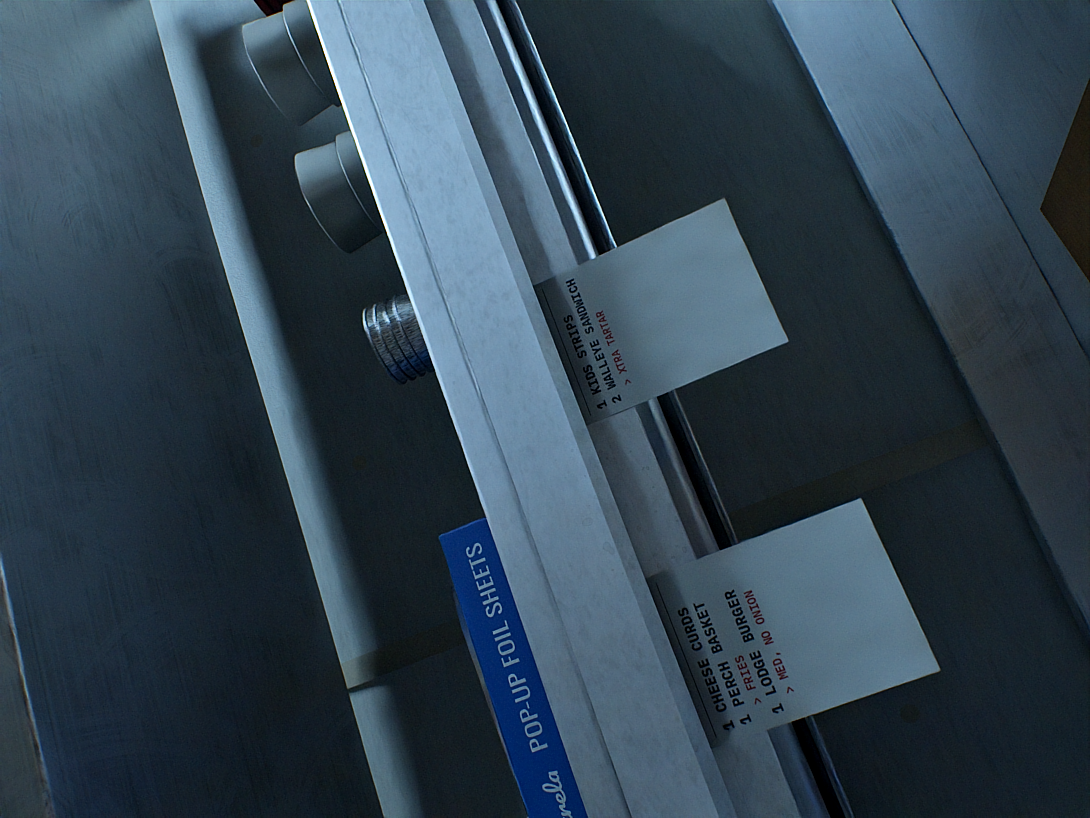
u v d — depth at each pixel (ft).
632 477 1.322
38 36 2.413
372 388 2.924
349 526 2.860
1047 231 2.305
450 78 1.469
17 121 2.162
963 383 2.445
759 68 2.799
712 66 2.837
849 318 2.603
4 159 2.052
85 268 2.208
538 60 2.010
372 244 3.015
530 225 1.431
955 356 2.440
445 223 1.394
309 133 3.148
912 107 2.582
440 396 2.864
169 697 1.879
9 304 1.877
